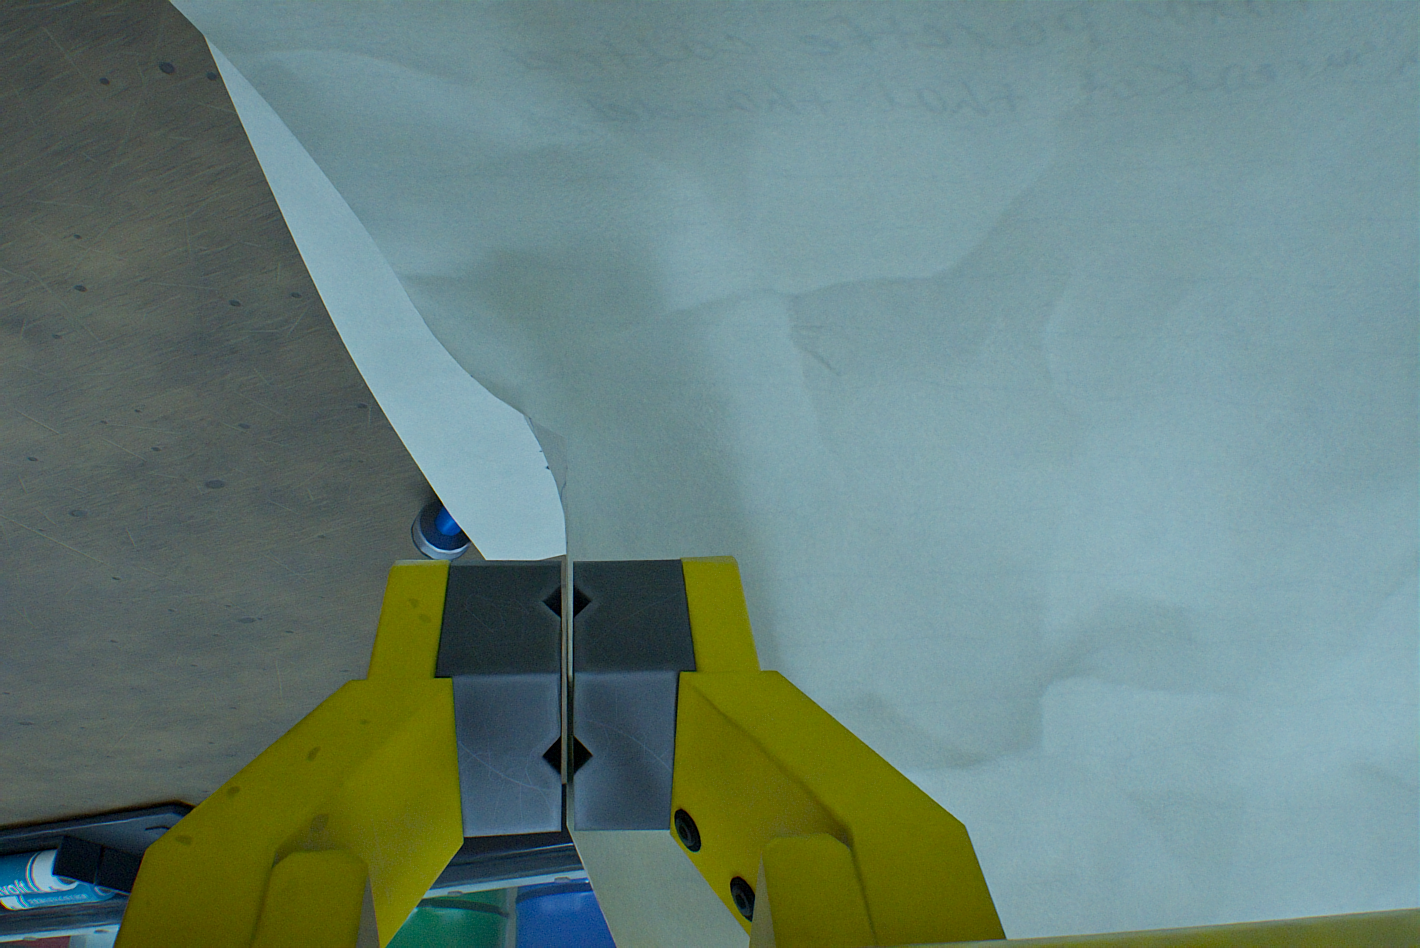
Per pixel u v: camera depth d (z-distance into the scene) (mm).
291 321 169
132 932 66
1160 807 145
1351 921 63
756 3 76
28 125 136
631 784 96
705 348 125
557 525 206
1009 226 106
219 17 78
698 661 90
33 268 157
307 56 84
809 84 87
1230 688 139
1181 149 95
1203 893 148
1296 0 80
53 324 168
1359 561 129
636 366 127
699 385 128
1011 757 140
